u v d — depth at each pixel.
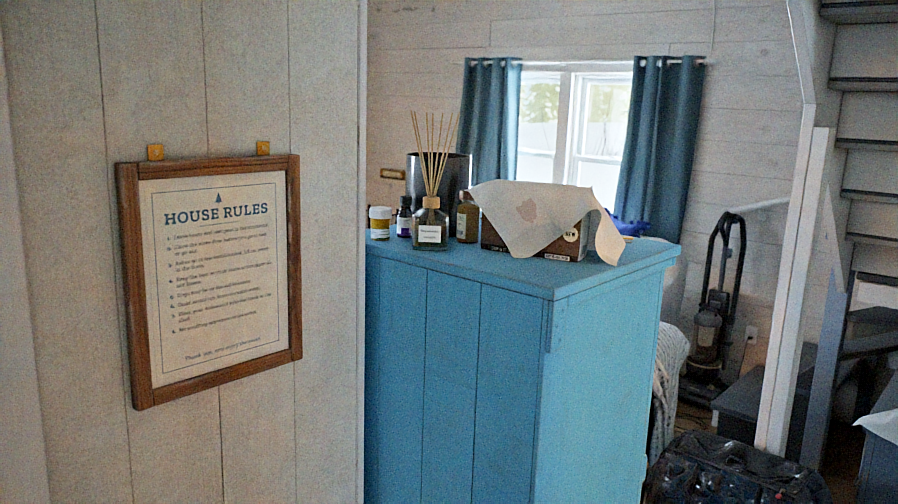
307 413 1.217
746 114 4.133
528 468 1.104
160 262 0.947
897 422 2.244
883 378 3.858
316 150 1.132
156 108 0.918
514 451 1.119
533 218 1.202
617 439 1.319
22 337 0.830
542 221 1.194
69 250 0.865
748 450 2.382
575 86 4.923
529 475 1.105
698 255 4.455
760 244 4.189
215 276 1.015
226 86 0.989
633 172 4.620
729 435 3.684
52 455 0.893
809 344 4.045
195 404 1.041
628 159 4.538
